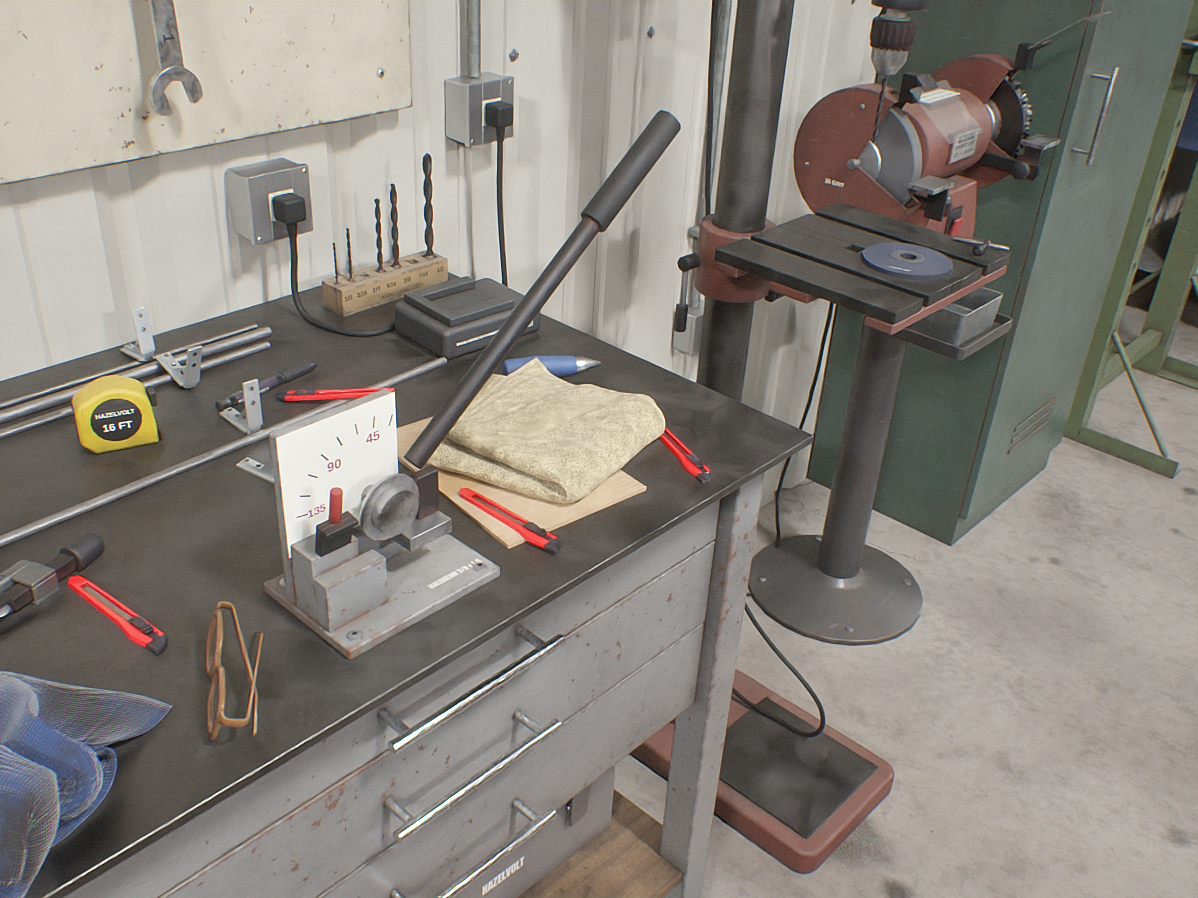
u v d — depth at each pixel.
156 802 0.757
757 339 2.423
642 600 1.226
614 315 2.020
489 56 1.579
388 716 0.959
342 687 0.860
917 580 2.524
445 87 1.540
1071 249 2.406
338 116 1.398
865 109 1.788
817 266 1.445
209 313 1.408
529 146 1.719
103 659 0.873
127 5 1.160
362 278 1.449
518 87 1.671
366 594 0.911
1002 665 2.291
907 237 1.557
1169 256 3.347
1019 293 2.314
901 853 1.872
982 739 2.108
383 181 1.528
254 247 1.419
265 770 0.792
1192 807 1.991
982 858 1.872
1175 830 1.944
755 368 2.473
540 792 1.224
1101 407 3.293
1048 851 1.891
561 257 0.966
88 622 0.909
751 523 1.303
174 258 1.344
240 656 0.883
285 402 1.234
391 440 0.929
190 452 1.136
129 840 0.729
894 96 1.770
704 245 1.620
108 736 0.798
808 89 2.197
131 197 1.299
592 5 1.687
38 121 1.140
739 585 1.343
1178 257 3.330
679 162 1.987
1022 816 1.953
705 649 1.380
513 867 1.487
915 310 1.366
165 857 0.844
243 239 1.403
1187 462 3.041
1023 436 2.667
